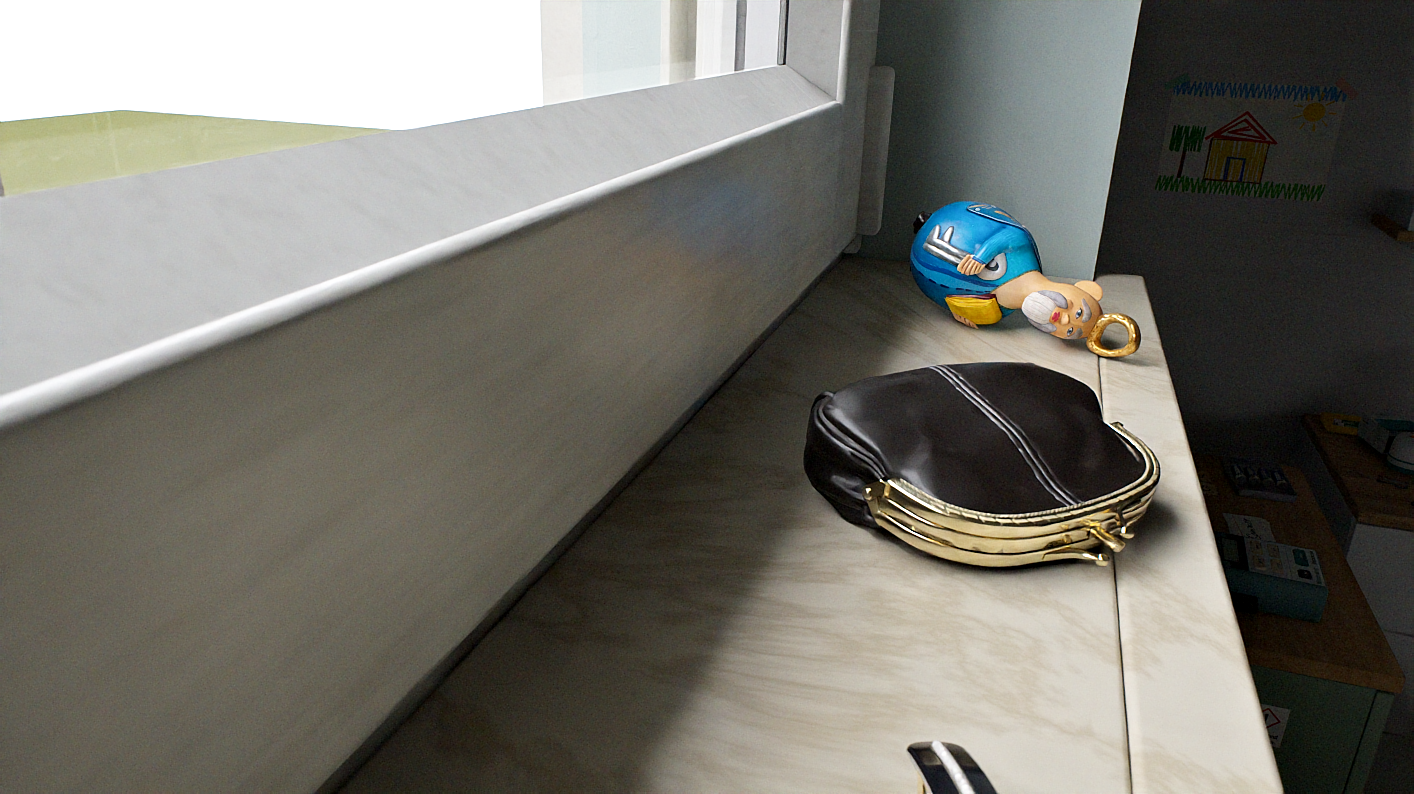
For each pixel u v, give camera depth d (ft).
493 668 0.769
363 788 0.649
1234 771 0.685
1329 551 4.606
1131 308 1.769
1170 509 1.048
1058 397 1.069
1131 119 6.542
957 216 1.592
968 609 0.862
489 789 0.651
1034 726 0.723
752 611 0.851
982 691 0.759
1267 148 6.340
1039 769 0.682
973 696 0.753
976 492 0.922
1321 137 6.229
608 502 1.040
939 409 1.005
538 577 0.904
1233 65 6.256
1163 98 6.442
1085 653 0.807
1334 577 4.391
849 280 1.899
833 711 0.732
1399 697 5.726
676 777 0.666
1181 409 7.054
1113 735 0.716
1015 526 0.888
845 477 0.990
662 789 0.655
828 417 0.994
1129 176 6.660
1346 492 5.697
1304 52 6.113
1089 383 1.402
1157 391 1.379
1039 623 0.846
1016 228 1.573
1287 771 4.002
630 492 1.052
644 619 0.835
